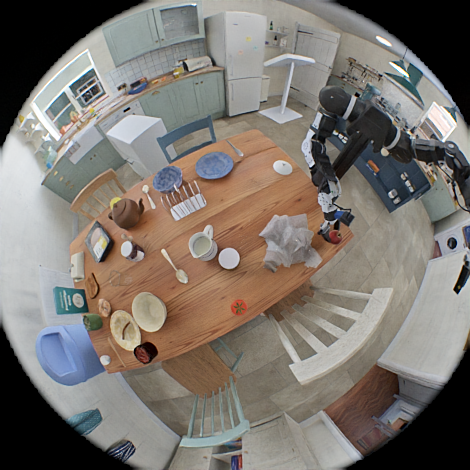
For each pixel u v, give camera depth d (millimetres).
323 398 817
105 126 1002
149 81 1099
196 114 1697
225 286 525
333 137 1738
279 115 2029
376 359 897
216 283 529
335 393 820
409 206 1549
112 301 489
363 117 254
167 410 767
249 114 2028
